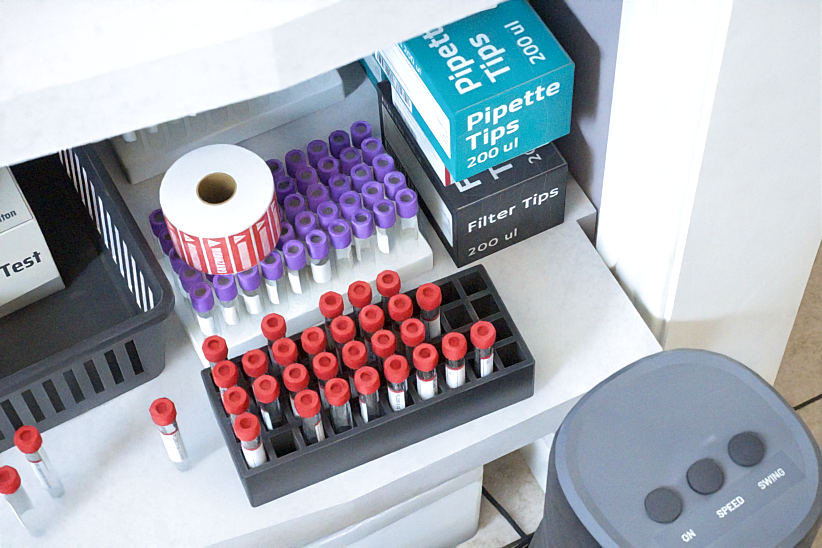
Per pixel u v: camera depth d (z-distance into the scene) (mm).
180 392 1031
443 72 952
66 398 990
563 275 1070
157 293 971
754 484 829
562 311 1054
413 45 965
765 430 846
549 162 1036
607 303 1056
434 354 938
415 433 991
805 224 1036
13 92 594
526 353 986
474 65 954
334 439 958
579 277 1068
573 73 959
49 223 1108
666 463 838
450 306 1007
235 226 948
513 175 1031
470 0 650
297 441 958
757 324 1132
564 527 851
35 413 1025
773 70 861
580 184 1113
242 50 613
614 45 953
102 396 1015
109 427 1019
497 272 1073
